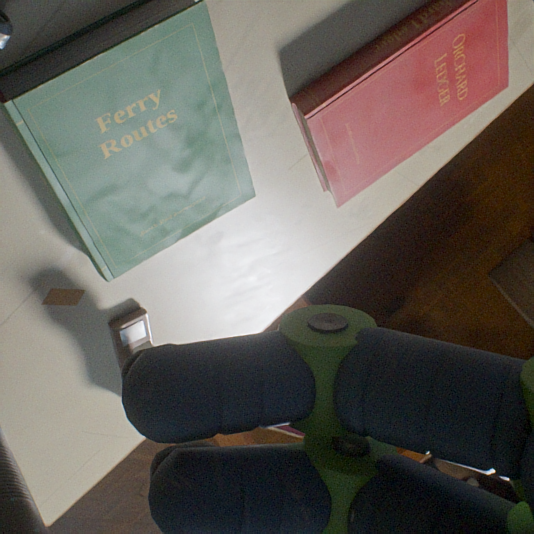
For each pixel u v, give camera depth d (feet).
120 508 9.384
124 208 2.075
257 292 2.889
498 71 2.592
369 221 2.970
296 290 3.027
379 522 0.376
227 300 2.820
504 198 9.236
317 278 3.050
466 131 2.904
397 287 9.324
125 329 2.543
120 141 1.911
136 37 1.733
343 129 2.364
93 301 2.427
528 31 2.684
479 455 0.353
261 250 2.721
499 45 2.497
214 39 1.853
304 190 2.619
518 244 10.351
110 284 2.416
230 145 2.128
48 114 1.747
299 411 0.387
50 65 1.730
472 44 2.419
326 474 0.386
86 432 2.916
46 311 2.343
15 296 2.230
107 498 9.034
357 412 0.377
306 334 0.391
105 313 2.499
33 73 1.724
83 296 2.386
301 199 2.644
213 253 2.587
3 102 1.685
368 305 9.240
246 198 2.319
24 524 2.088
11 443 2.708
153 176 2.052
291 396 0.382
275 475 0.384
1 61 1.713
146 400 0.368
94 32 1.768
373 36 2.290
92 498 8.841
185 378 0.369
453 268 9.790
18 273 2.175
